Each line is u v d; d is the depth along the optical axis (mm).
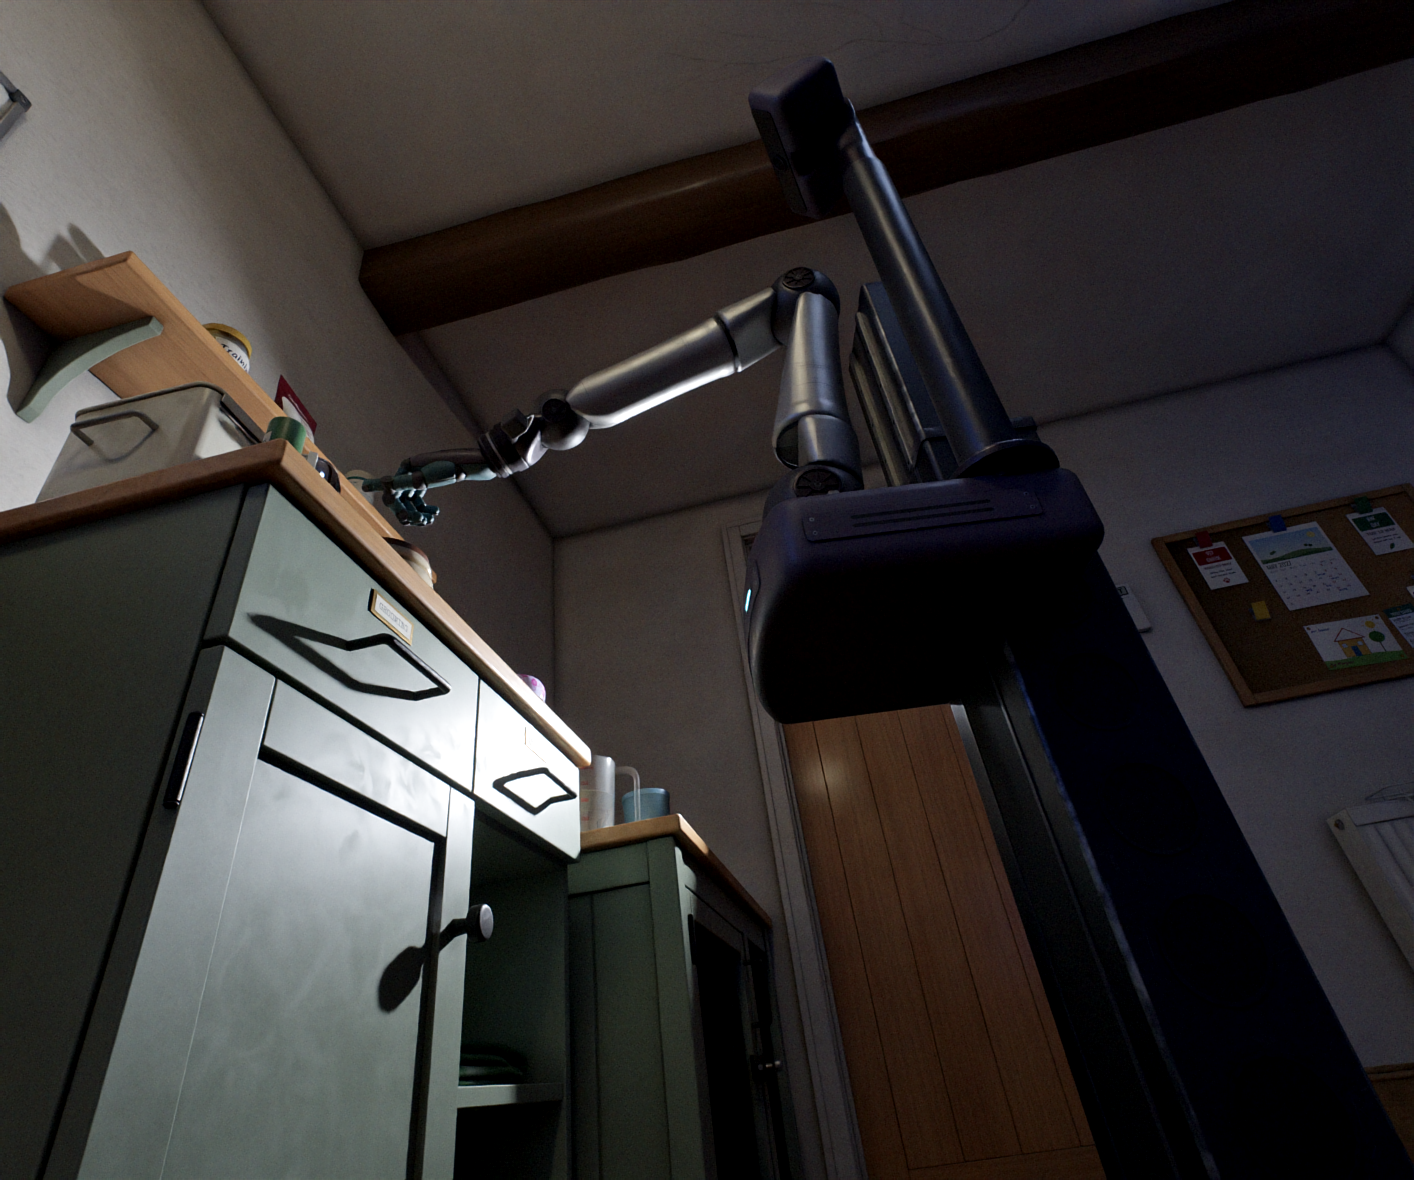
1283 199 2042
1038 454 603
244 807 511
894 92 1698
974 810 2083
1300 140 1910
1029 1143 1683
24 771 498
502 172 1736
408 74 1554
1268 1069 446
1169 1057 452
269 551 593
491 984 1032
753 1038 1451
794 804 2161
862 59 1635
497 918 1078
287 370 1431
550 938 1048
